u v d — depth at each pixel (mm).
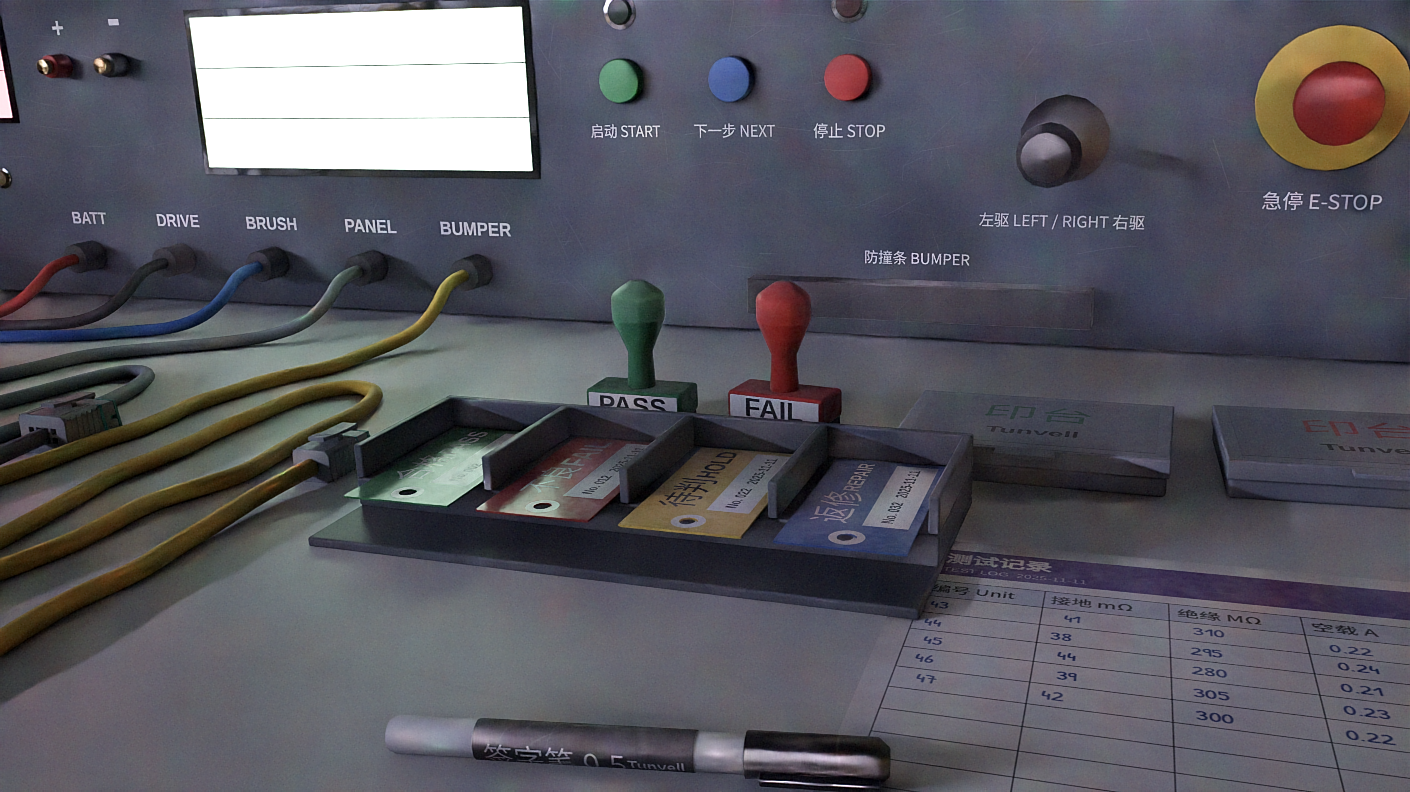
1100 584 449
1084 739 355
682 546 483
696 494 496
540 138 827
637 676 398
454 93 837
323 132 878
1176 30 686
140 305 965
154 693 398
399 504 529
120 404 709
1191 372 703
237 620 445
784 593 441
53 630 442
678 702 382
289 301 927
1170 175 706
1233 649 402
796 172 776
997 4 712
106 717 385
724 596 451
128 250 964
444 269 876
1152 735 356
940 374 715
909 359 748
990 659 400
